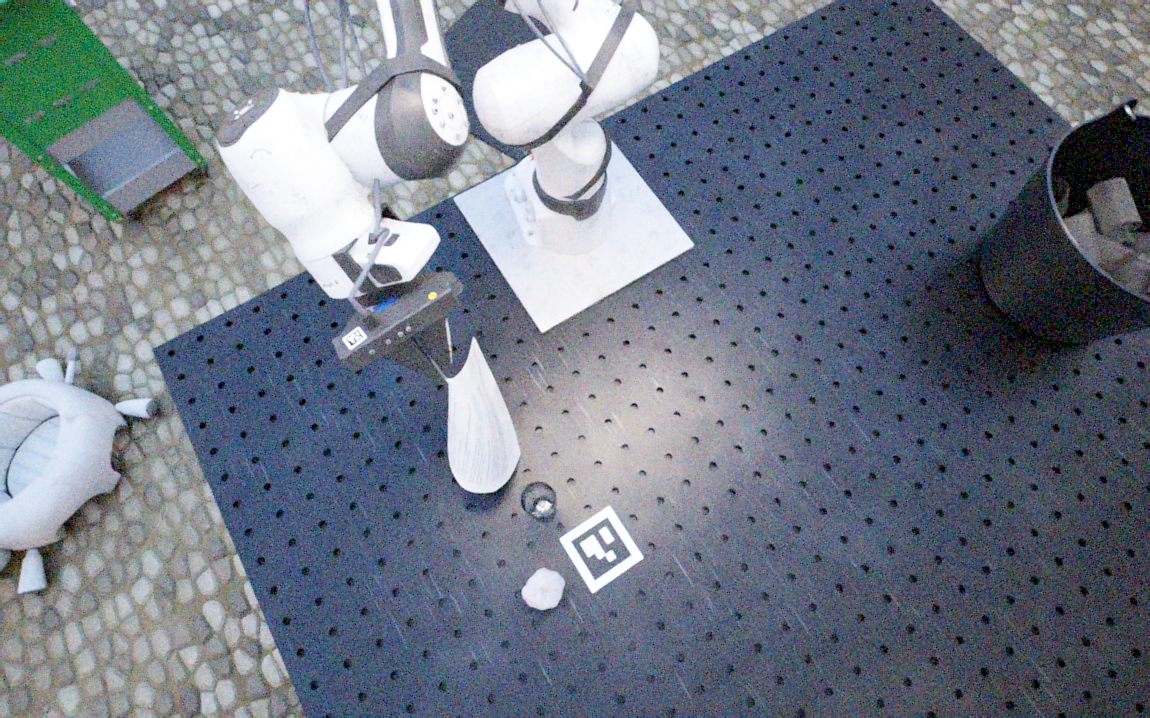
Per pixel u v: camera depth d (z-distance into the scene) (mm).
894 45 1264
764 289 1073
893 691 861
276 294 1068
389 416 994
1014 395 1008
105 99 1706
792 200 1136
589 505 949
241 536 930
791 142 1180
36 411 1751
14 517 1557
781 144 1179
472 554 922
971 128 1193
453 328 1047
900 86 1228
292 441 980
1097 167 1012
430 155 553
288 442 991
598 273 1070
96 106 1703
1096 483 960
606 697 857
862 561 920
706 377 1018
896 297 1069
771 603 899
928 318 1055
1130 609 898
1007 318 1055
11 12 1426
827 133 1188
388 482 958
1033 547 927
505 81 729
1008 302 1024
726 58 1251
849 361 1028
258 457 971
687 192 1141
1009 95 1220
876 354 1032
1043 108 1209
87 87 1653
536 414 996
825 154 1171
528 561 919
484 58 2289
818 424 991
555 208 974
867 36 1272
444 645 879
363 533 932
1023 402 1004
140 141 2076
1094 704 856
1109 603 900
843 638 884
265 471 963
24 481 1739
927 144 1179
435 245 594
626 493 953
